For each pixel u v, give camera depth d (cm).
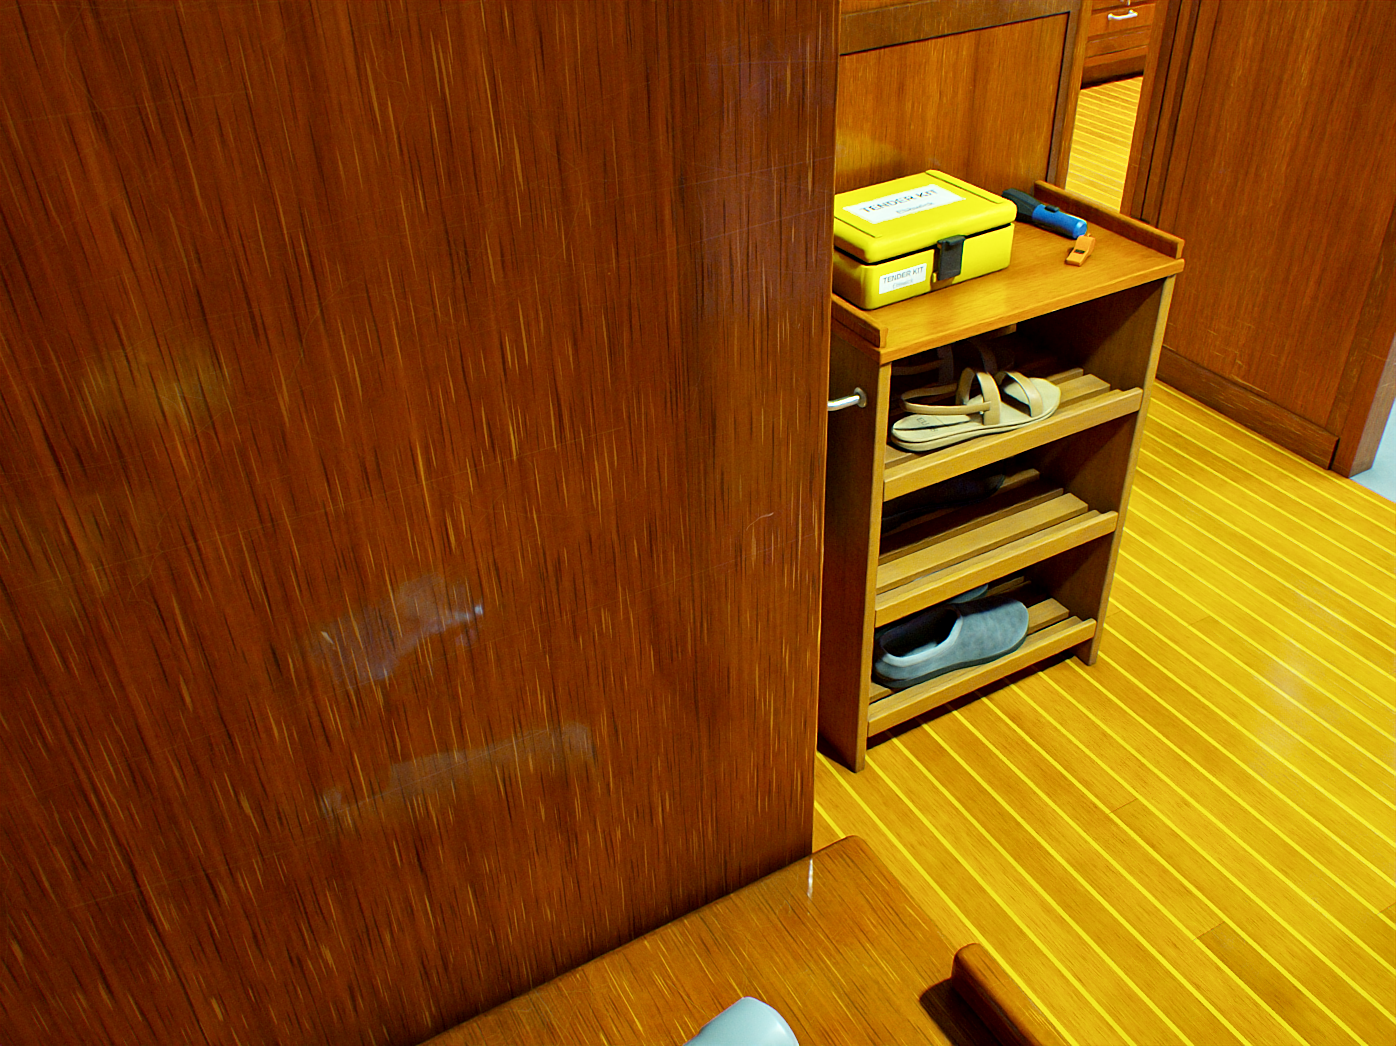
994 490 182.4
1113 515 174.6
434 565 34.7
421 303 30.6
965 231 145.4
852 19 144.2
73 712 31.5
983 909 155.2
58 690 31.0
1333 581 207.2
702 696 43.2
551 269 31.9
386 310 30.2
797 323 36.9
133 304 27.2
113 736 32.4
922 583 165.8
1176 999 144.2
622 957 46.8
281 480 31.1
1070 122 168.8
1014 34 157.7
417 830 39.6
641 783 43.9
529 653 38.2
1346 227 217.4
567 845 43.6
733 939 47.3
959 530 176.4
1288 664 190.8
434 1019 44.7
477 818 40.6
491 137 29.4
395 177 28.7
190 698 33.0
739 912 48.3
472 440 33.3
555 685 39.4
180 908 36.4
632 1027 44.4
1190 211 246.1
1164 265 152.2
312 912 39.1
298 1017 41.1
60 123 24.8
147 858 34.9
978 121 161.8
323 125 27.3
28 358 26.7
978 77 158.2
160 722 32.9
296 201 27.9
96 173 25.6
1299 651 193.1
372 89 27.5
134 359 27.8
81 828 33.3
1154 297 157.0
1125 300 161.5
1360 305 219.6
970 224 145.3
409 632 35.5
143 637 31.4
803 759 48.0
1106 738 178.9
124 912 35.4
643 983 45.9
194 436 29.4
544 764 40.9
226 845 36.0
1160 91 304.6
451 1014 45.0
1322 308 226.5
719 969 46.3
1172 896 156.0
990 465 182.8
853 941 47.1
